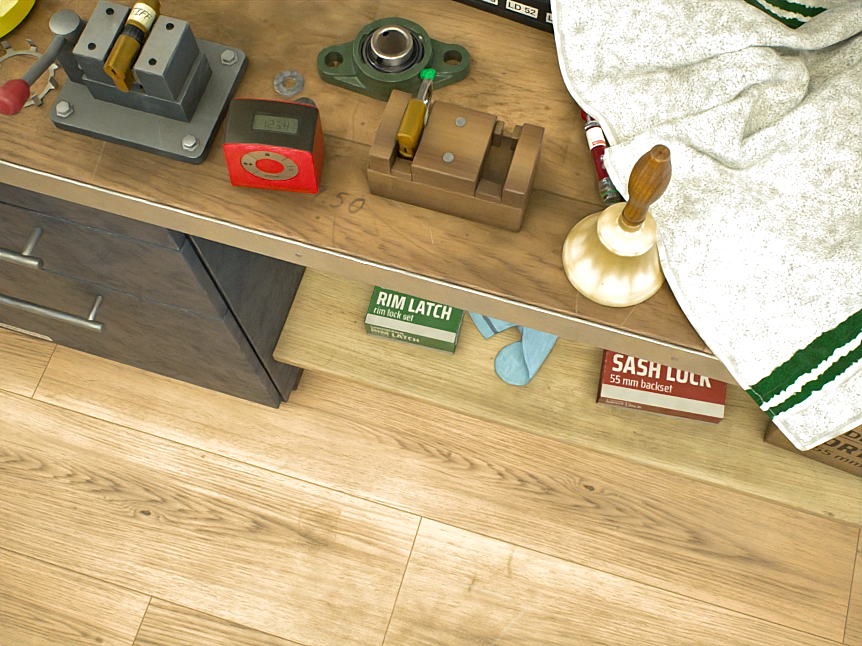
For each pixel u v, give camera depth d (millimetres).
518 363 1335
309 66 793
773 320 702
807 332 699
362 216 743
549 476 1538
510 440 1560
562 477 1538
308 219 743
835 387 688
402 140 683
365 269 743
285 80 788
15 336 1630
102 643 1453
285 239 739
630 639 1450
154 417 1578
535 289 721
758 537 1502
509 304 722
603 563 1490
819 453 1252
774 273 699
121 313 1221
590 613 1463
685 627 1455
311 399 1587
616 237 672
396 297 1323
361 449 1556
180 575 1488
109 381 1600
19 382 1601
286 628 1459
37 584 1485
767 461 1289
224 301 1109
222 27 807
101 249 1000
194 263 978
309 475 1542
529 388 1328
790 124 702
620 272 692
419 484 1535
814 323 697
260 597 1475
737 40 703
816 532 1504
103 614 1468
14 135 771
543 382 1331
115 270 1055
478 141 692
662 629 1454
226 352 1247
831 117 708
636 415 1313
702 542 1500
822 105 706
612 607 1466
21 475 1545
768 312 703
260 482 1538
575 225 735
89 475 1545
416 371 1338
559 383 1330
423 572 1487
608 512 1517
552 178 754
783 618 1459
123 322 1262
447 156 688
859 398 687
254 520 1517
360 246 734
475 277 724
